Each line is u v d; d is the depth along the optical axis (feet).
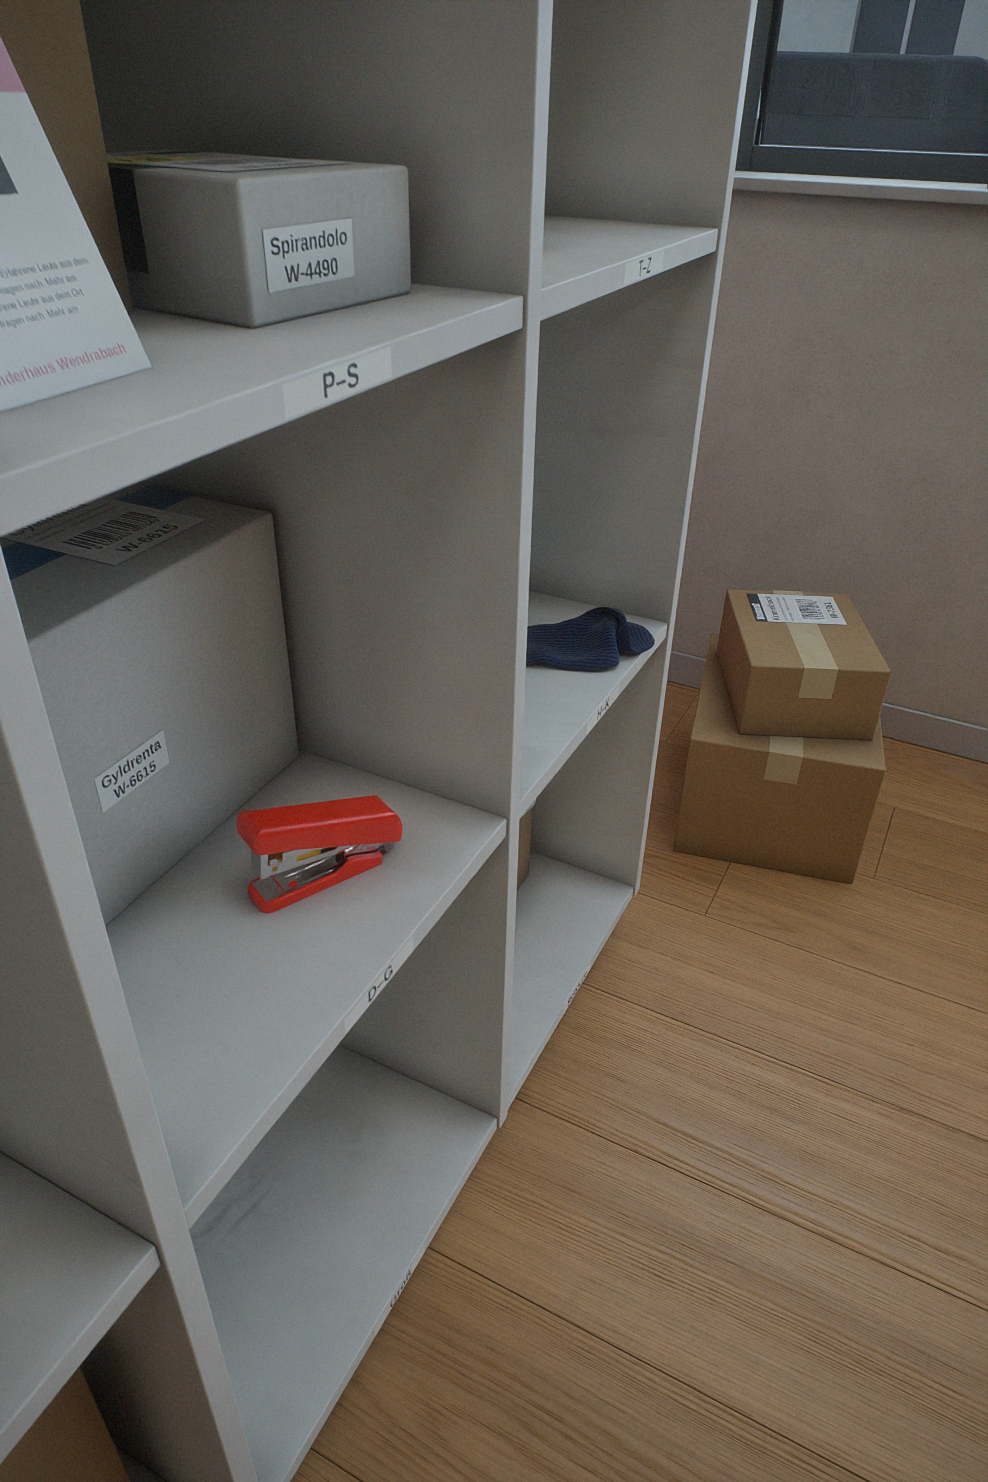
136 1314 2.025
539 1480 2.865
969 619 5.624
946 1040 4.223
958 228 4.756
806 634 4.925
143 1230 1.759
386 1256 3.139
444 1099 3.627
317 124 2.072
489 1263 3.389
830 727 4.815
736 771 4.861
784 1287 3.339
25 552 2.354
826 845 4.952
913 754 6.044
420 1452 2.918
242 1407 2.775
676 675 6.673
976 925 4.811
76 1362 1.642
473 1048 3.429
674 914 4.836
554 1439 2.952
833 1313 3.271
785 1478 2.880
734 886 5.013
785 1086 4.013
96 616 2.132
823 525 5.747
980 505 5.308
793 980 4.492
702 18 2.842
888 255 4.943
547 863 4.737
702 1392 3.067
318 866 2.572
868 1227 3.521
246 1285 3.055
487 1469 2.885
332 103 2.035
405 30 1.900
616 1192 3.615
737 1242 3.467
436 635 2.600
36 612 2.095
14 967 1.461
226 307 1.725
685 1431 2.976
